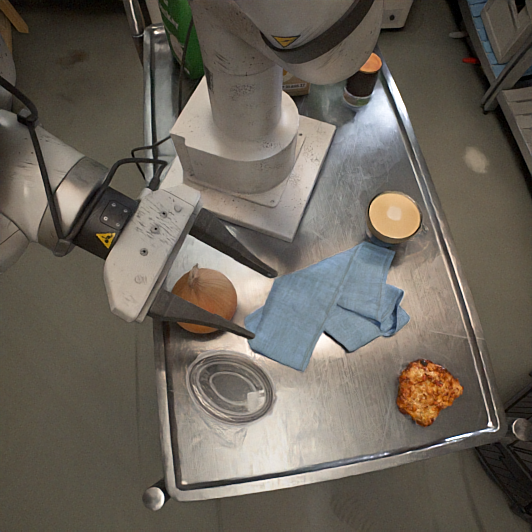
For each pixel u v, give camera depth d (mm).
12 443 1159
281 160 434
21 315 1304
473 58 1648
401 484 1128
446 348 433
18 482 1123
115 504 1103
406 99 1644
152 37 602
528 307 1322
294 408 410
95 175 256
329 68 226
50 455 1148
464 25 1786
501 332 1292
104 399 1212
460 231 1424
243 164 417
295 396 414
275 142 419
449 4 1871
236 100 354
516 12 1445
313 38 188
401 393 403
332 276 438
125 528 1081
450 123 1602
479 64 1734
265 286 457
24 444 1158
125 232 276
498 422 397
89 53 1745
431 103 1639
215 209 475
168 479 378
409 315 446
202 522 1091
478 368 423
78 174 248
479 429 401
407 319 434
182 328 439
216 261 468
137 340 1279
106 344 1273
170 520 1091
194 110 434
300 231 482
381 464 384
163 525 1086
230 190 476
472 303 443
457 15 1845
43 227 245
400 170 514
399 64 1721
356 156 521
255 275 462
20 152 232
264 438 400
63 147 254
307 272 438
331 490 1125
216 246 329
